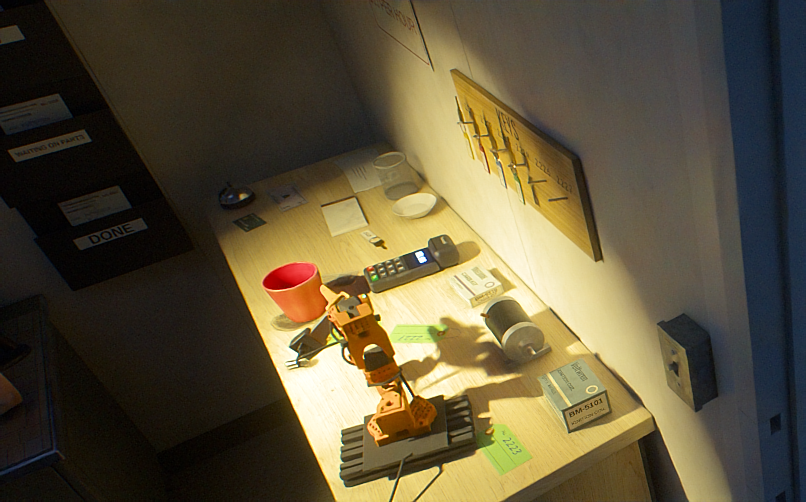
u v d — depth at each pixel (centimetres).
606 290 132.3
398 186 204.8
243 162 231.8
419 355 158.1
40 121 198.5
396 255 186.8
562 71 106.6
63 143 199.3
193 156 223.4
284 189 215.0
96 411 215.2
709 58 74.2
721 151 79.8
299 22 223.6
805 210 86.5
